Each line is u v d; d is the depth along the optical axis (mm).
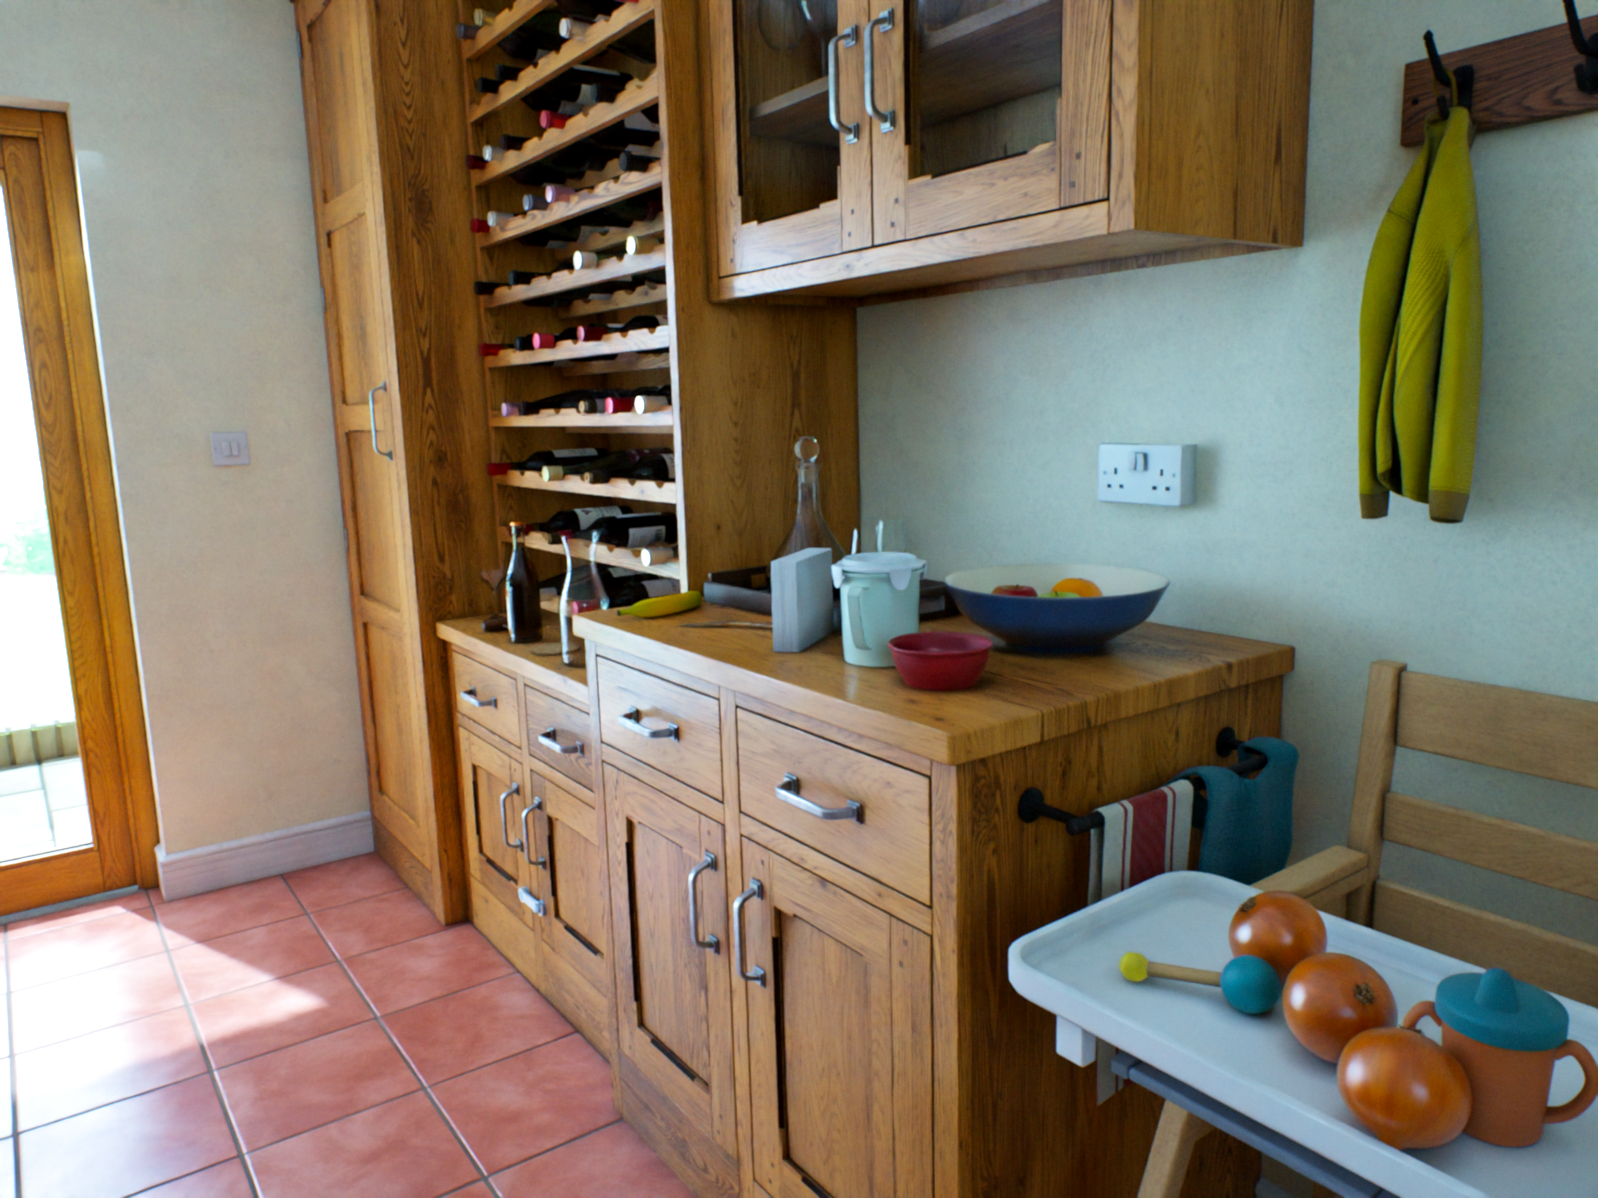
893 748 1252
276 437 3003
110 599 2915
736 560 2053
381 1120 2020
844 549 2196
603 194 2079
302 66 2893
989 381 1888
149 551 2863
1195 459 1582
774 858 1484
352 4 2498
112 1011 2422
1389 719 1242
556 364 2665
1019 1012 1276
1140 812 1223
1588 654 1218
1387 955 992
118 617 2931
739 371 2008
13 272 2733
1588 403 1190
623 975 1928
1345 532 1421
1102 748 1306
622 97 1979
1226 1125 848
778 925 1509
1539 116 1179
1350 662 1436
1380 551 1388
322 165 2874
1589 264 1174
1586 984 1101
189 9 2772
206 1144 1967
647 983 1875
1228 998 916
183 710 2952
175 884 2977
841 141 1613
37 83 2616
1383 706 1245
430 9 2502
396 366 2553
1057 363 1765
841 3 1577
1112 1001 945
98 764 2960
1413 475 1244
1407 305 1224
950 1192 1264
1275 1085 825
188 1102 2090
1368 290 1259
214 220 2858
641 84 2280
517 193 2638
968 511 1966
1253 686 1472
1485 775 1319
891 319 2069
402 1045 2259
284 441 3015
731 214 1862
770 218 1784
